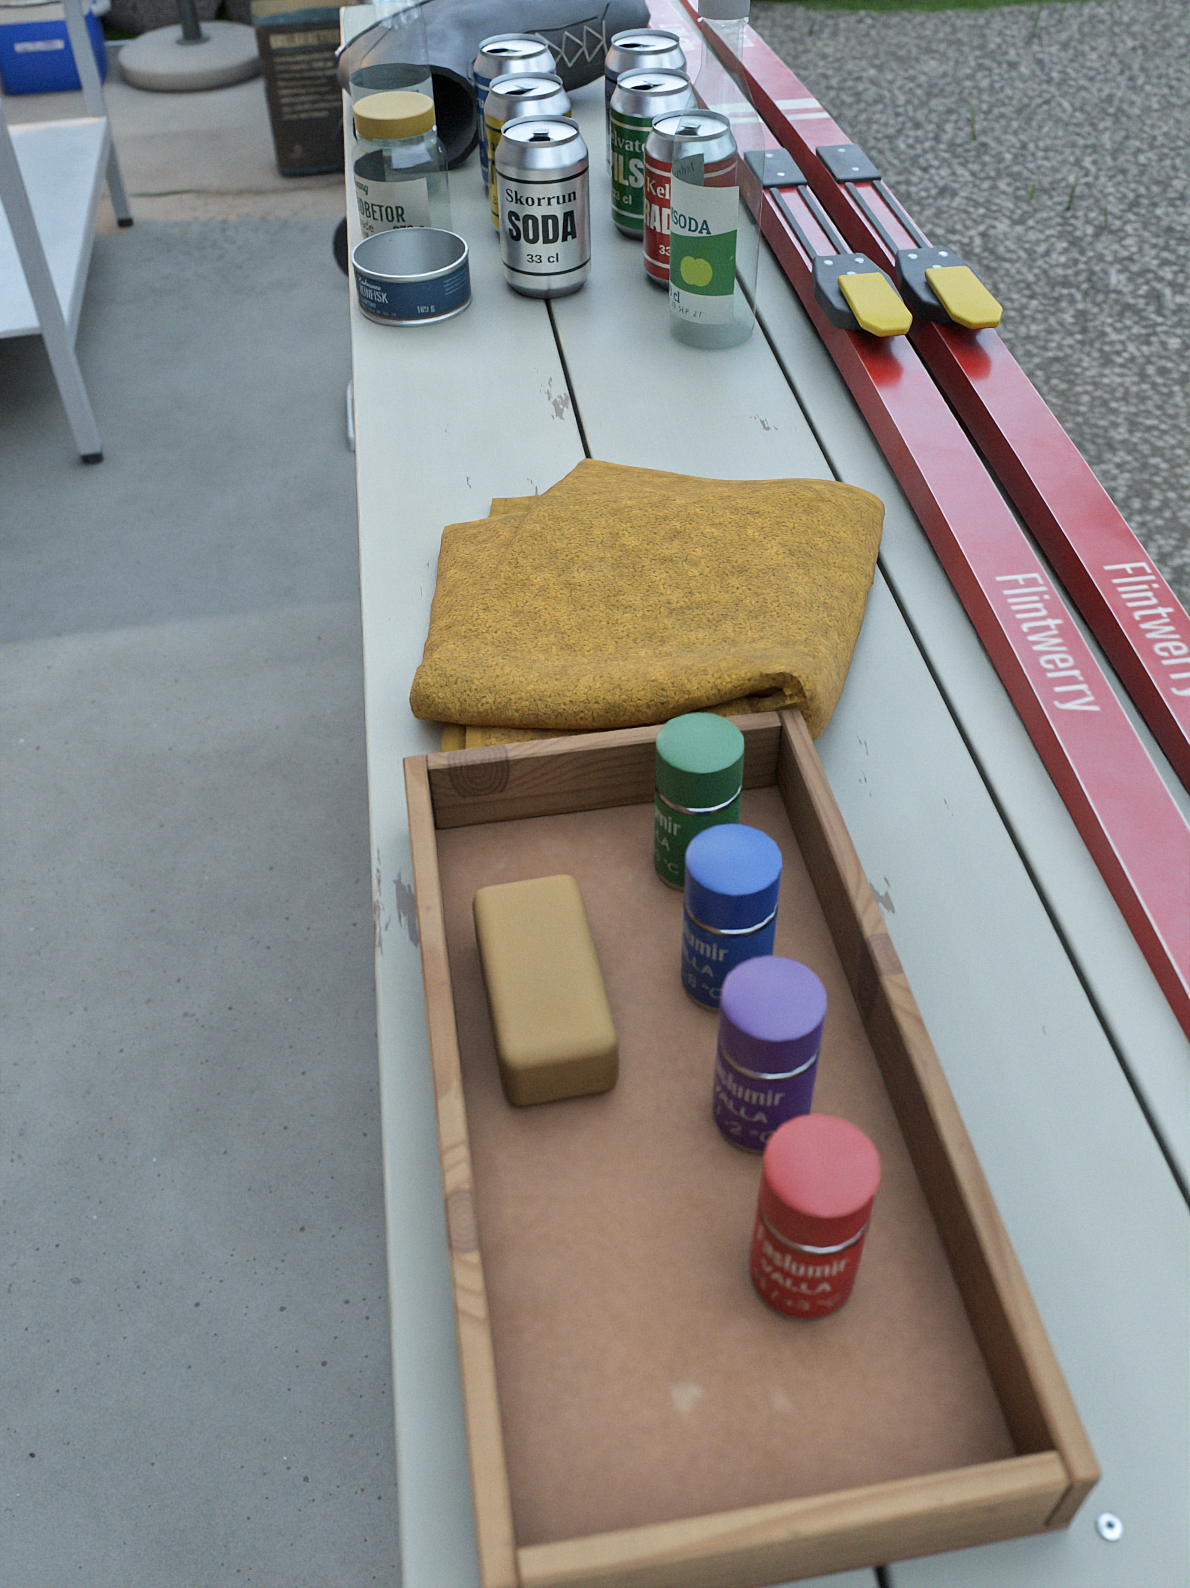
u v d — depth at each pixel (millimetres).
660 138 961
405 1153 527
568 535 754
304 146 3046
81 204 2447
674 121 981
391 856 635
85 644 1923
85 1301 1249
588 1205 504
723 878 515
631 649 684
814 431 897
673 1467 439
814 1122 441
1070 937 594
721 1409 451
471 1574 422
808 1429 446
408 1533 431
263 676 1864
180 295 2688
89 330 2595
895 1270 484
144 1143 1363
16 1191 1328
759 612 701
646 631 695
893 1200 503
